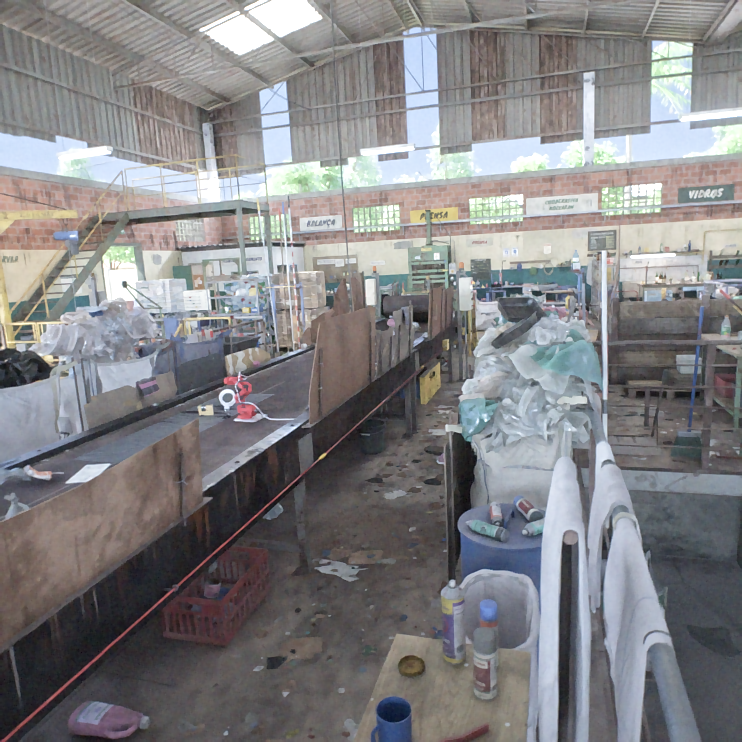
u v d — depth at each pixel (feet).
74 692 7.904
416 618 9.201
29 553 4.700
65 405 14.795
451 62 56.433
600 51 52.537
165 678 8.108
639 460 15.576
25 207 40.922
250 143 64.125
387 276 61.405
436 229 59.020
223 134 64.562
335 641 8.740
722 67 50.003
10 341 33.863
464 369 29.837
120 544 5.755
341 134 61.070
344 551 11.489
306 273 38.326
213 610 8.653
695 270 52.745
